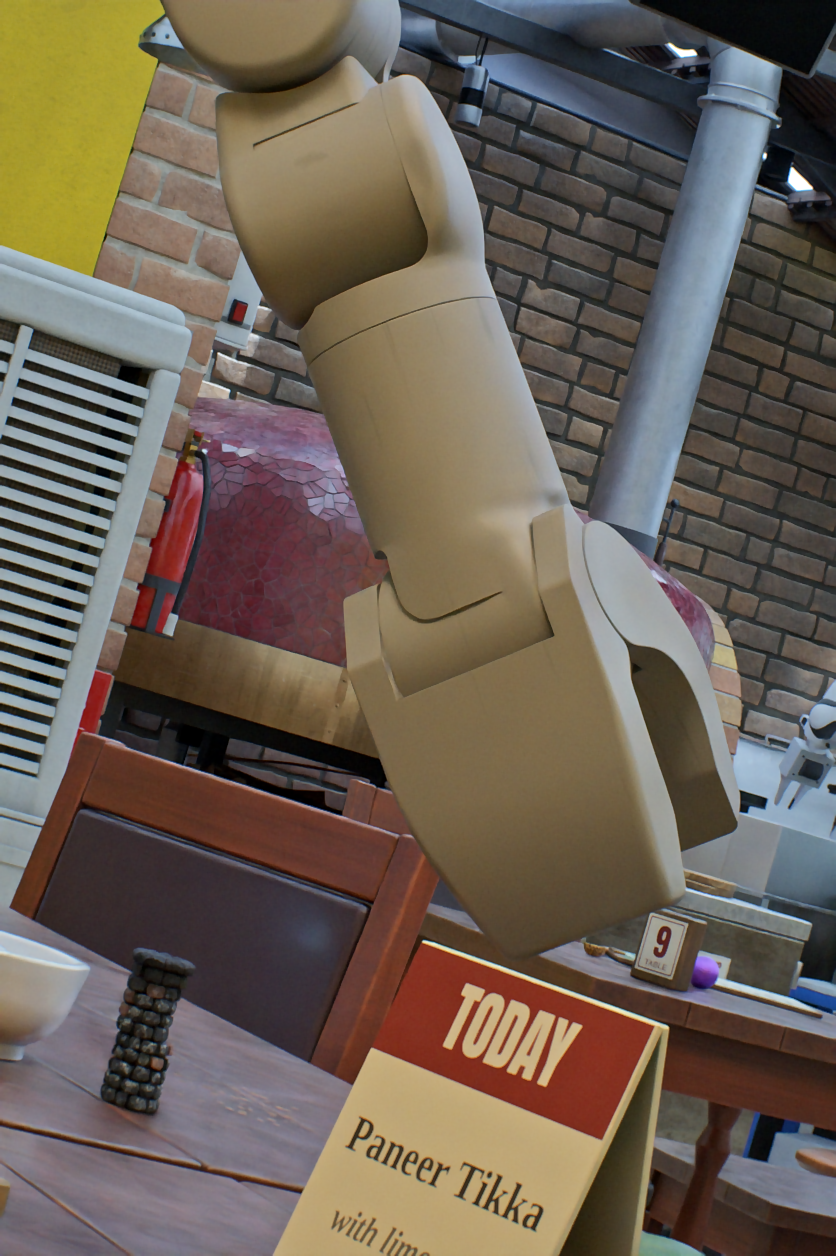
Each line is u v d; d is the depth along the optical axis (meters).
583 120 11.156
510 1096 0.879
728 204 9.700
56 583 5.891
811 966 8.053
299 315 1.074
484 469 1.040
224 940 2.746
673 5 7.857
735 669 9.429
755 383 11.500
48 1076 1.482
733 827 1.087
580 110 11.273
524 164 11.046
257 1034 2.687
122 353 5.739
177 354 5.782
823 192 11.337
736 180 9.709
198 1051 1.770
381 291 1.048
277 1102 1.643
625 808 1.008
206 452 7.716
